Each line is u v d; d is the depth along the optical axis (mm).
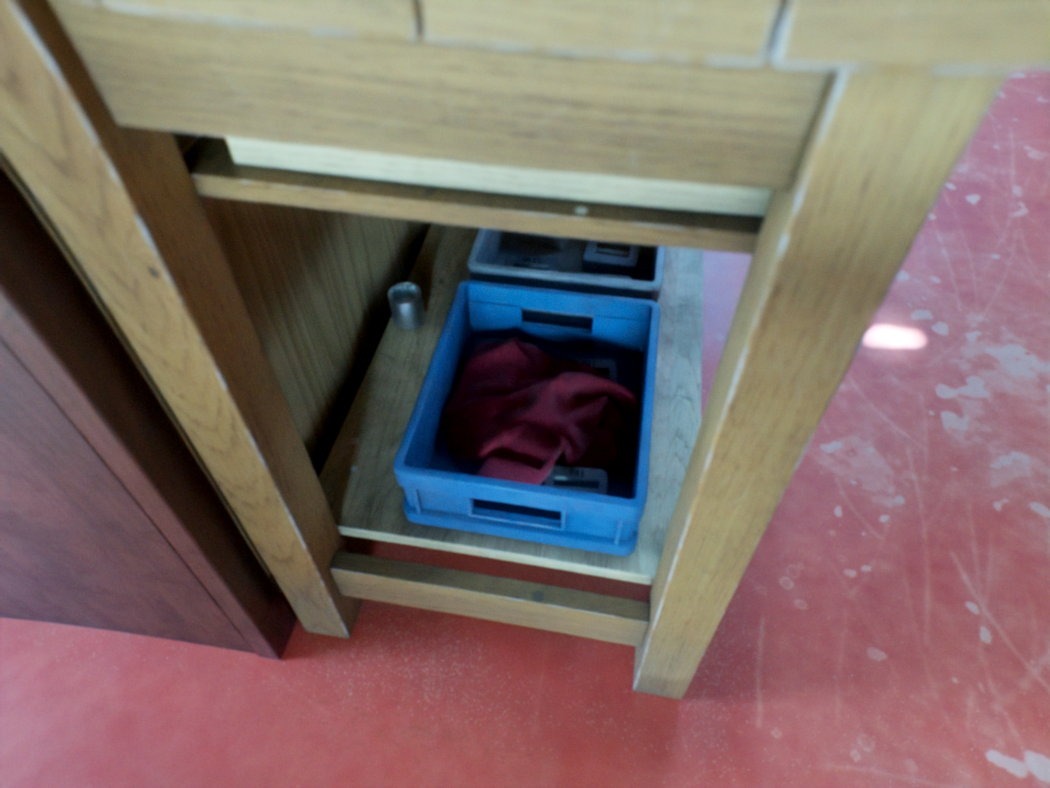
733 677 875
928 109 295
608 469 837
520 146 358
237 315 538
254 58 350
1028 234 1451
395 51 334
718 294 1344
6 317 448
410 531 806
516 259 1069
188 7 288
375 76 345
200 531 668
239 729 840
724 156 343
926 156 309
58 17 357
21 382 508
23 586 837
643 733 833
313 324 848
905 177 318
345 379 971
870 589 950
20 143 395
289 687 870
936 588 952
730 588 628
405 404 933
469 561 977
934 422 1137
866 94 294
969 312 1304
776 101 320
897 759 819
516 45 274
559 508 724
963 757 824
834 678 875
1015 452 1098
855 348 396
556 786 798
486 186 447
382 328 1096
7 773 826
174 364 524
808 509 1031
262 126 378
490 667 882
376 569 798
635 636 787
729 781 801
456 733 834
